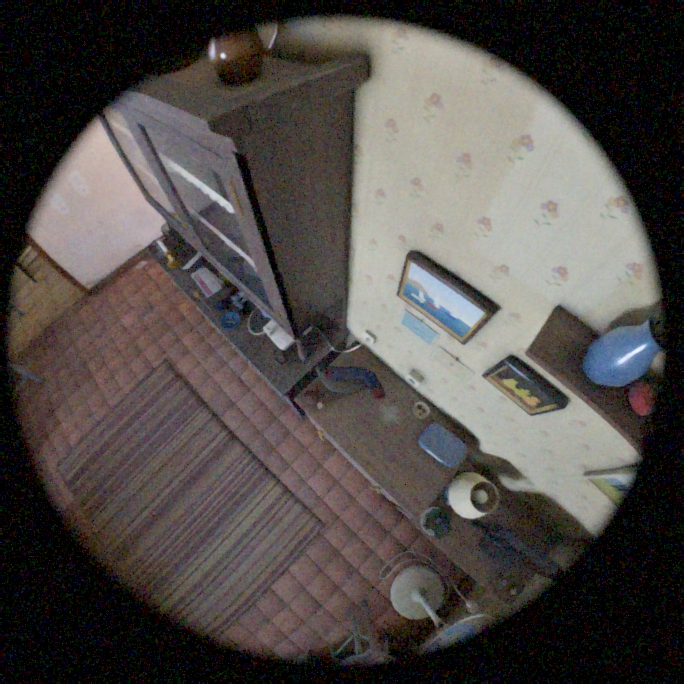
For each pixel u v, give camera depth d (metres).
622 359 0.399
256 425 2.192
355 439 1.333
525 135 0.393
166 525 1.876
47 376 2.374
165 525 1.876
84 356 2.459
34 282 2.882
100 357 2.453
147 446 2.116
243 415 2.225
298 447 2.119
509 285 0.622
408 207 0.682
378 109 0.544
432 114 0.477
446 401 1.273
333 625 1.616
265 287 0.927
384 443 1.323
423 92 0.456
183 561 1.776
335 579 1.745
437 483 1.243
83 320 2.631
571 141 0.346
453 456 1.234
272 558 1.798
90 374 2.382
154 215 2.740
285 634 1.587
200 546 1.823
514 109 0.375
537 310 0.608
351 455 1.303
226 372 2.379
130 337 2.535
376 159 0.645
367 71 0.494
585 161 0.350
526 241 0.521
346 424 1.363
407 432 1.342
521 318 0.658
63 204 2.003
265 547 1.828
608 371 0.428
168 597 1.657
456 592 1.681
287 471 2.049
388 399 1.411
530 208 0.472
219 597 1.681
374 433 1.343
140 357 2.448
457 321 0.813
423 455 1.297
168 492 1.975
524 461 1.107
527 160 0.419
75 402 2.270
